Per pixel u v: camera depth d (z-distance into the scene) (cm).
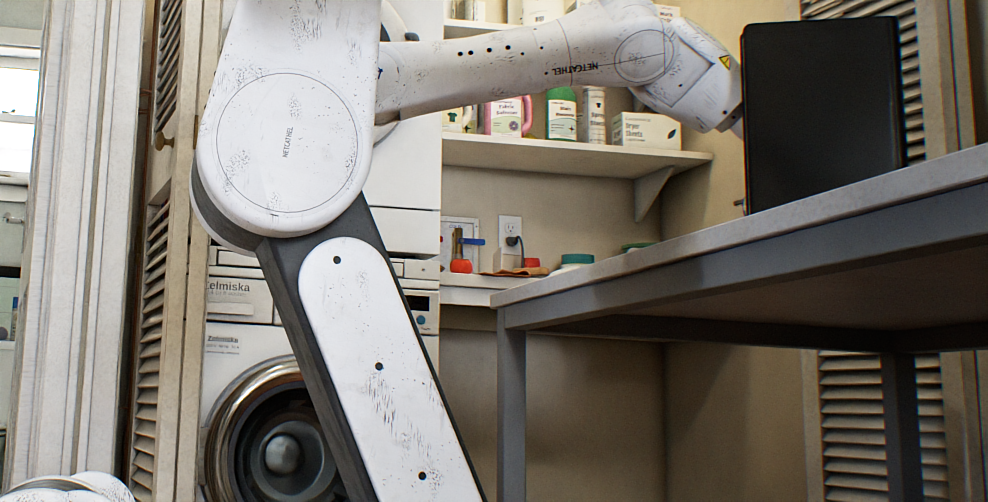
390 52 125.2
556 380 311.4
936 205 82.1
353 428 93.8
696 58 122.2
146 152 224.1
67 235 208.9
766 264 104.3
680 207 311.6
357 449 94.5
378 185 246.5
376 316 95.6
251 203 93.3
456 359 309.7
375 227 98.3
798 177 115.1
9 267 469.7
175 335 177.3
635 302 131.9
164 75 209.4
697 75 123.3
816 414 221.3
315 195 93.8
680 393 304.4
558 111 299.1
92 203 211.8
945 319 163.0
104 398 204.0
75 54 215.5
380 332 95.3
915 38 212.7
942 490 191.9
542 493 305.1
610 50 120.4
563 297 154.7
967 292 133.4
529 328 175.7
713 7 301.6
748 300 153.5
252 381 231.4
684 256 118.6
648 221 322.7
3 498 87.9
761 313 168.8
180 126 183.6
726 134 290.6
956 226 79.9
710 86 122.8
